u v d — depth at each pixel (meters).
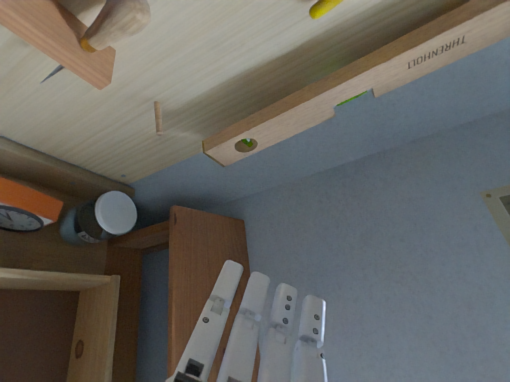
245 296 0.172
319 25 0.291
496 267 0.438
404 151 0.570
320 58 0.329
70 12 0.250
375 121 0.495
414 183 0.540
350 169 0.613
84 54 0.248
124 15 0.219
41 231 0.490
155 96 0.353
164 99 0.359
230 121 0.413
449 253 0.474
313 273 0.574
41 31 0.217
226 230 0.638
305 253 0.597
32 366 0.411
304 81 0.359
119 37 0.237
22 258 0.452
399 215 0.533
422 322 0.459
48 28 0.224
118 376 0.558
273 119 0.336
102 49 0.271
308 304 0.179
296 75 0.348
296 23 0.286
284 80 0.353
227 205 0.748
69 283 0.434
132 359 0.587
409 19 0.297
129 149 0.447
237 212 0.724
